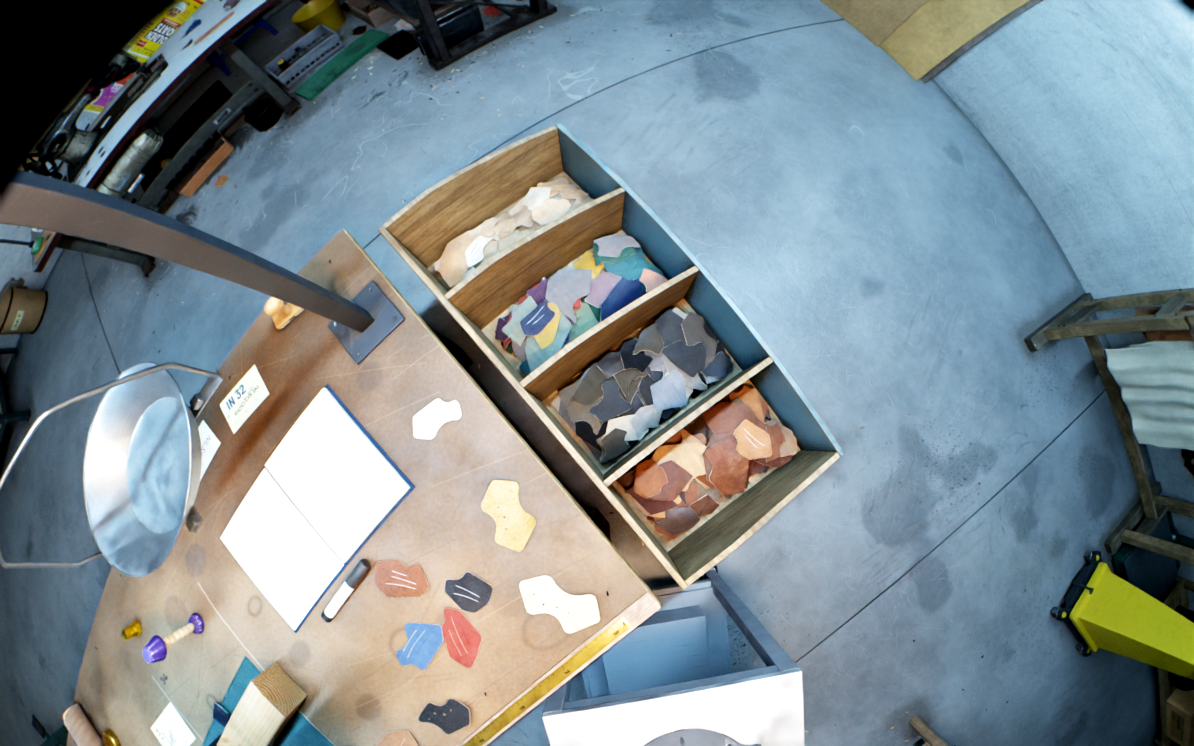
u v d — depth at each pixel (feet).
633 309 2.571
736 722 2.945
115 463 1.239
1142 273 3.692
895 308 4.890
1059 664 6.740
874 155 4.199
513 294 2.918
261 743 2.289
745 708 2.925
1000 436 5.501
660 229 2.527
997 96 3.197
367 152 3.448
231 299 3.718
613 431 3.211
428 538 2.399
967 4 1.869
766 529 5.513
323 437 2.111
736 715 2.931
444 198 2.210
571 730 2.830
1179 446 3.888
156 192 2.099
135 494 1.361
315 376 2.040
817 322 4.874
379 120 3.288
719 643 5.050
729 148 4.087
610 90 3.646
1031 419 5.476
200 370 1.190
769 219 4.438
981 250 4.697
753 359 3.089
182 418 1.328
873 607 5.960
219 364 3.963
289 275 1.213
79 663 4.526
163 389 1.219
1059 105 2.563
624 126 3.866
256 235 3.496
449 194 2.203
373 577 2.413
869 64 3.625
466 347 4.523
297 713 2.565
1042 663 6.666
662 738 2.877
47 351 2.692
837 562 5.730
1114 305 4.203
